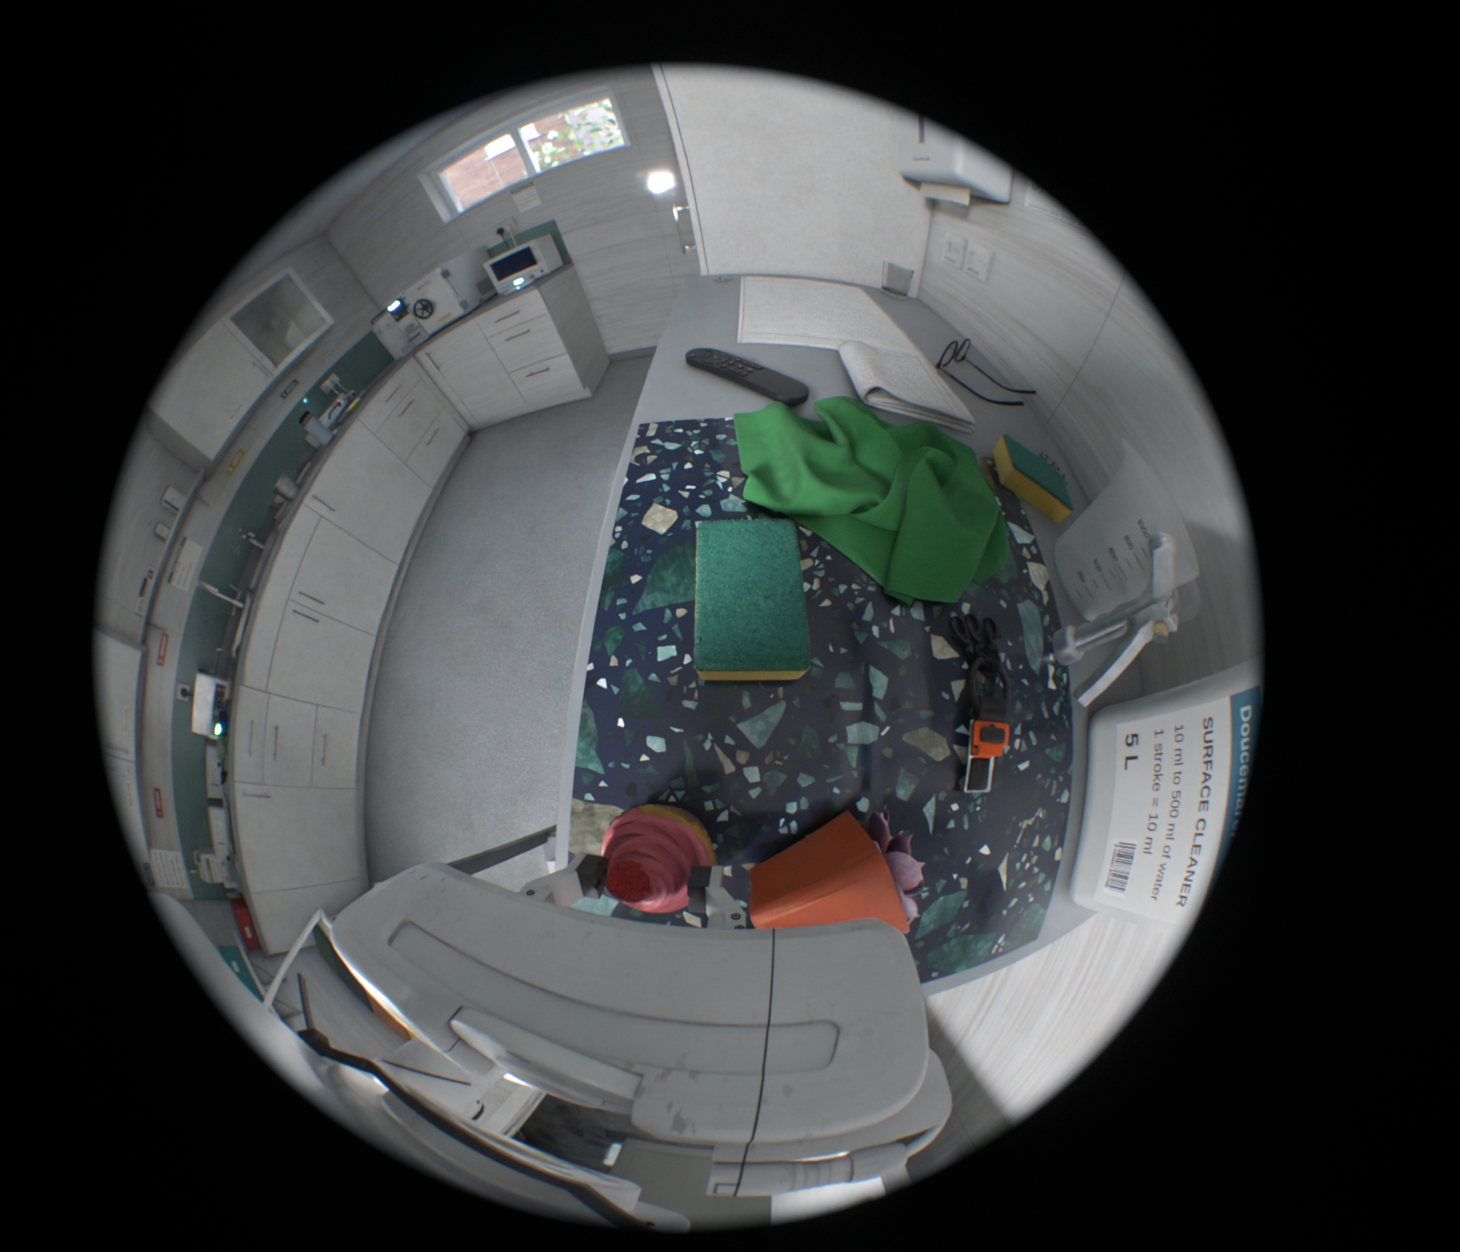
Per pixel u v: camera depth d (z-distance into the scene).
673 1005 0.053
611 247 0.961
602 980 0.061
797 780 0.183
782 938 0.074
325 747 0.998
